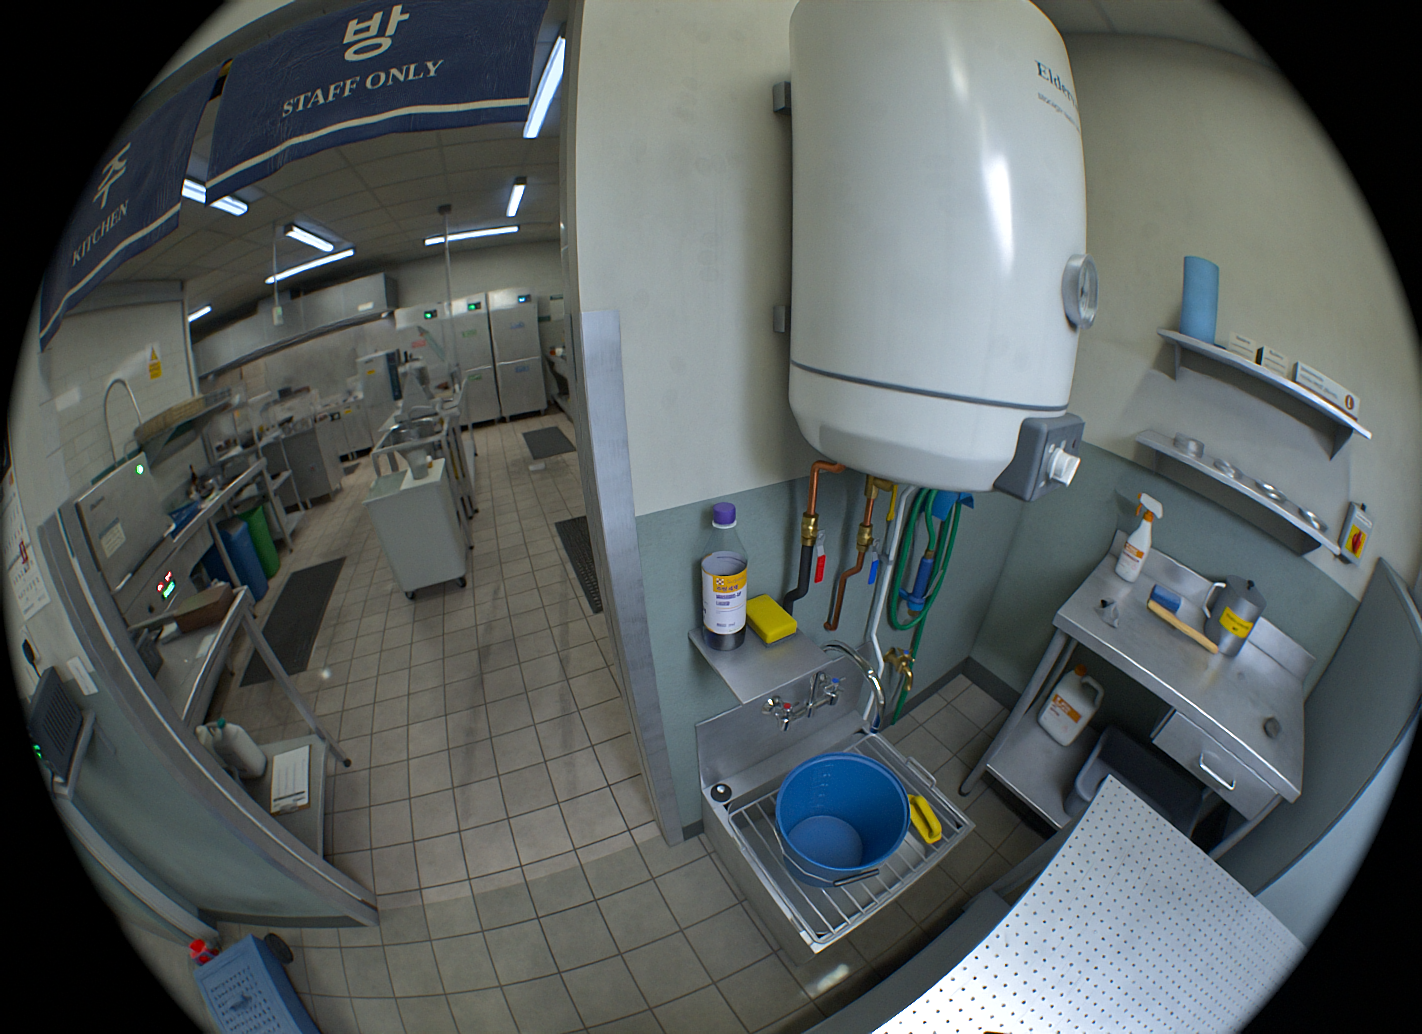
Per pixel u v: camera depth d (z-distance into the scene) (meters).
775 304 0.621
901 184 0.310
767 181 0.521
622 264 0.492
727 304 0.585
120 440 0.847
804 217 0.421
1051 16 0.417
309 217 1.792
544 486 3.848
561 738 1.589
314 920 0.599
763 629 0.769
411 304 5.068
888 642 1.262
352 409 4.688
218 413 2.032
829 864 0.875
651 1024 0.670
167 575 1.008
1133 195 0.672
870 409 0.432
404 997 0.545
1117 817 0.487
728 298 0.582
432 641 2.028
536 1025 0.608
